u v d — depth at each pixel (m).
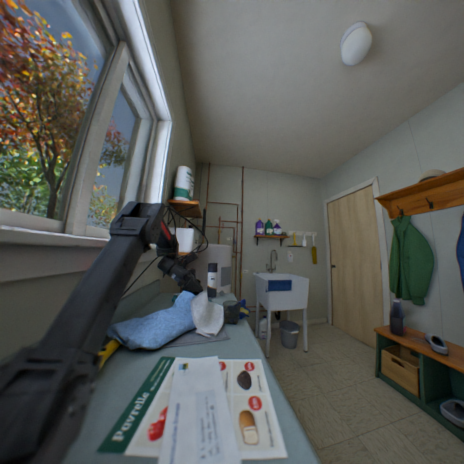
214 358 0.333
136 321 0.423
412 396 0.831
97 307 0.168
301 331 1.940
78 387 0.116
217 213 2.127
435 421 0.732
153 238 0.305
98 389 0.220
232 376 0.281
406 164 1.280
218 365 0.310
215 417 0.195
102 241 0.346
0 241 0.153
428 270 1.028
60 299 0.268
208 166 2.210
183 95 1.148
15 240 0.168
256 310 1.877
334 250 2.173
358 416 0.788
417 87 0.969
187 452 0.148
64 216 0.369
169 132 0.881
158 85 0.670
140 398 0.216
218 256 1.479
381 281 1.472
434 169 0.985
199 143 1.787
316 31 0.751
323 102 1.198
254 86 1.107
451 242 0.957
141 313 0.554
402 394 0.895
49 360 0.132
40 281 0.230
